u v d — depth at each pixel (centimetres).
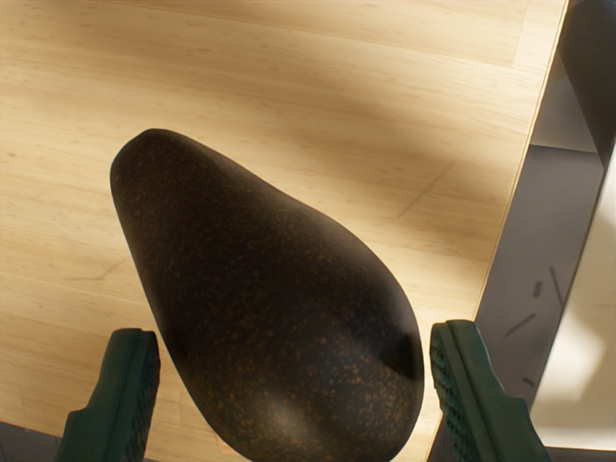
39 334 53.3
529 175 140.4
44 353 54.4
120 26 39.8
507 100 40.1
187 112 42.3
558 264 150.7
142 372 16.6
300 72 40.4
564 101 130.3
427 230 45.0
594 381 63.9
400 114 41.2
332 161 43.1
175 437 58.0
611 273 57.5
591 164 138.0
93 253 48.5
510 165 42.2
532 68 39.0
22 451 205.6
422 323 49.0
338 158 43.0
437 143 41.9
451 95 40.3
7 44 40.9
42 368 55.4
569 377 63.8
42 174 45.5
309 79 40.6
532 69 39.1
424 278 47.0
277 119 42.0
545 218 145.1
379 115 41.3
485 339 163.0
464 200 43.7
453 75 39.7
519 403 15.7
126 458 14.3
